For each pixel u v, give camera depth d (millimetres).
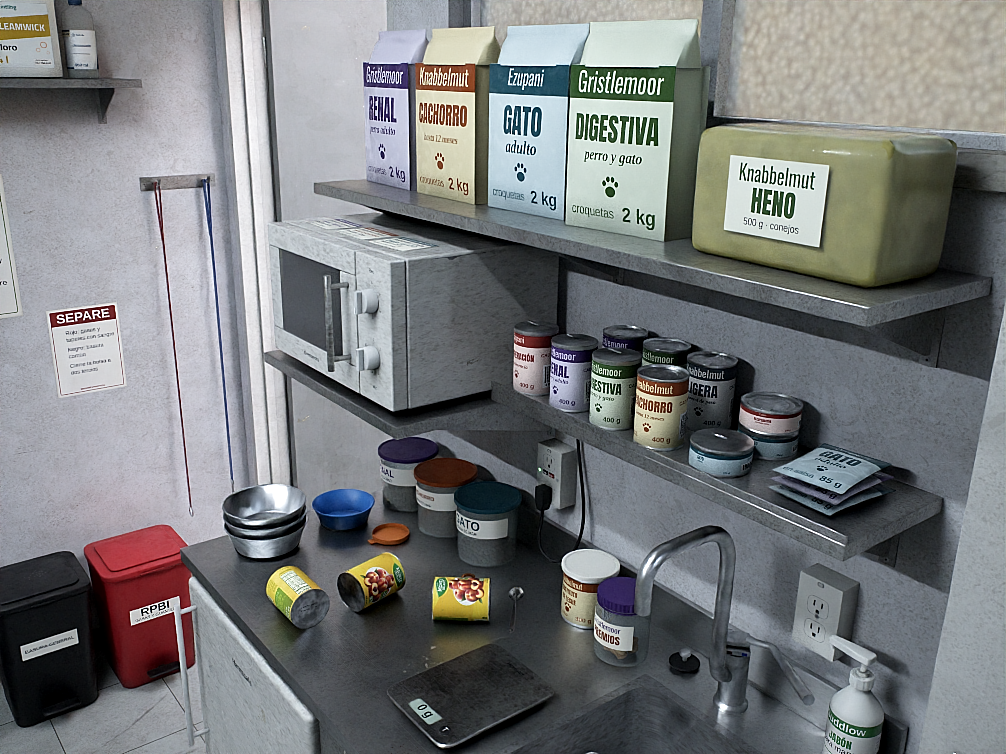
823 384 1311
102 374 2840
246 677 1705
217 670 1847
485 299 1596
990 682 1057
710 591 1562
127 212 2763
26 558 2848
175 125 2781
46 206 2624
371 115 1832
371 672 1524
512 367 1675
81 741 2653
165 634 2887
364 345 1576
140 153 2741
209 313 2999
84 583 2688
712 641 1393
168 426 3015
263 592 1750
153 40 2682
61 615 2661
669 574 1634
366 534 1973
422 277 1505
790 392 1359
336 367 1676
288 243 1742
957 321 1142
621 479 1689
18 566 2759
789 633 1443
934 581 1230
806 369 1329
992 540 1025
